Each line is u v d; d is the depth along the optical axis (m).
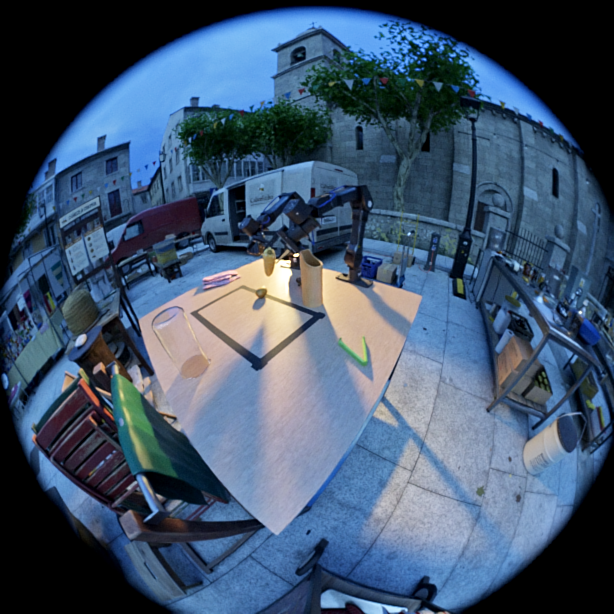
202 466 0.474
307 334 0.580
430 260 3.320
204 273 3.634
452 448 0.855
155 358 0.489
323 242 3.171
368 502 0.696
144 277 4.299
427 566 0.285
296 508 0.216
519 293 0.970
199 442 0.299
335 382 0.433
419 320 1.997
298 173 2.426
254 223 0.716
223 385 0.424
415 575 0.257
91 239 0.995
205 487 0.345
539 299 0.698
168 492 0.236
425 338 1.741
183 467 0.305
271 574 0.345
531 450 0.528
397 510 0.629
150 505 0.127
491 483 0.562
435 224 3.958
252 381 0.438
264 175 2.751
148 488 0.153
